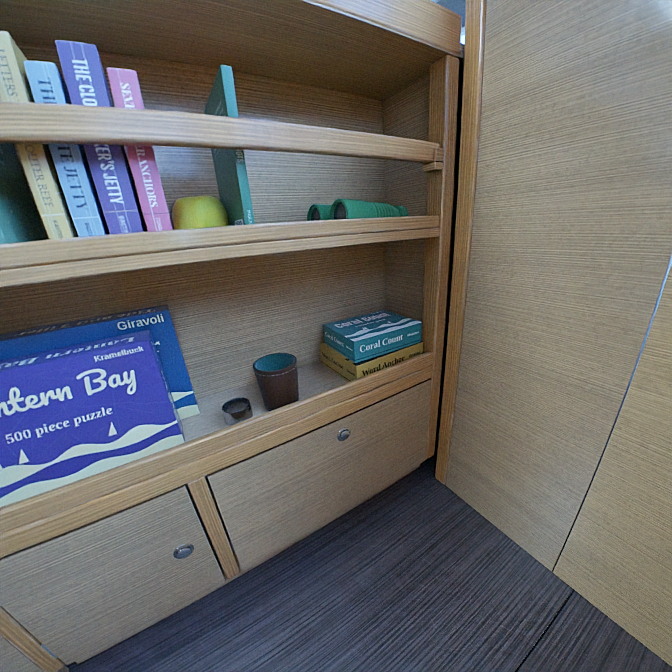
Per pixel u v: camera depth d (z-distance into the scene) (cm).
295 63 40.8
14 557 29.1
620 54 27.7
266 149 32.6
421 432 64.4
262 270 52.5
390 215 48.2
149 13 28.4
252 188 47.6
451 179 47.5
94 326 37.3
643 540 36.5
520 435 49.7
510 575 50.5
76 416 33.2
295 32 34.0
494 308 48.3
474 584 49.8
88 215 27.9
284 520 49.6
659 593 35.8
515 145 39.1
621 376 35.2
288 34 34.3
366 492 60.0
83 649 36.3
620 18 26.8
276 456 44.6
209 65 39.3
